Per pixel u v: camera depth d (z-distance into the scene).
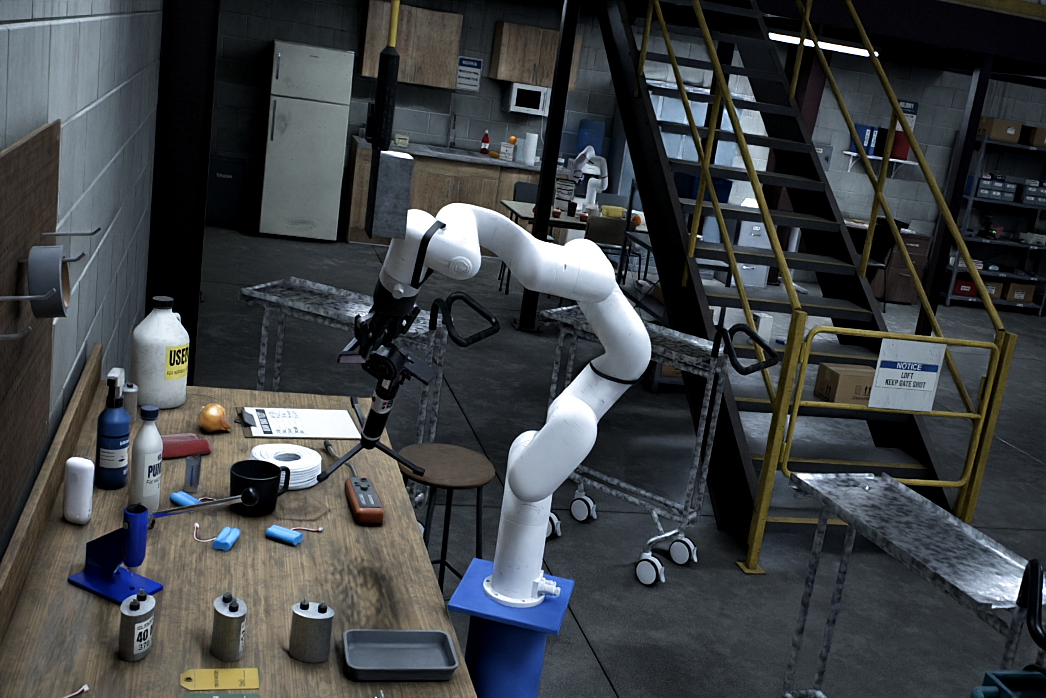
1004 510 6.120
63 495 2.375
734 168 6.493
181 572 2.138
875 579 4.952
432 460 3.708
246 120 10.569
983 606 2.521
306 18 10.468
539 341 8.095
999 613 4.811
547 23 11.049
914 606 4.744
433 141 11.067
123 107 3.596
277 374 4.513
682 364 4.447
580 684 3.738
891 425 5.687
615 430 6.397
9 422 1.821
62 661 1.800
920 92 12.278
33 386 2.038
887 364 4.735
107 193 3.304
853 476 3.290
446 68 10.586
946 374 9.157
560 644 3.971
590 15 11.137
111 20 3.077
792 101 6.990
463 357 7.369
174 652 1.874
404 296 1.923
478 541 3.748
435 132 11.050
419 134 11.015
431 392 6.539
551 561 4.610
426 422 6.020
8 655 1.792
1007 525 5.896
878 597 4.774
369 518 2.461
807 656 4.172
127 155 3.862
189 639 1.919
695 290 5.653
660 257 6.229
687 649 4.080
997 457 7.083
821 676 3.363
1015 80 12.532
